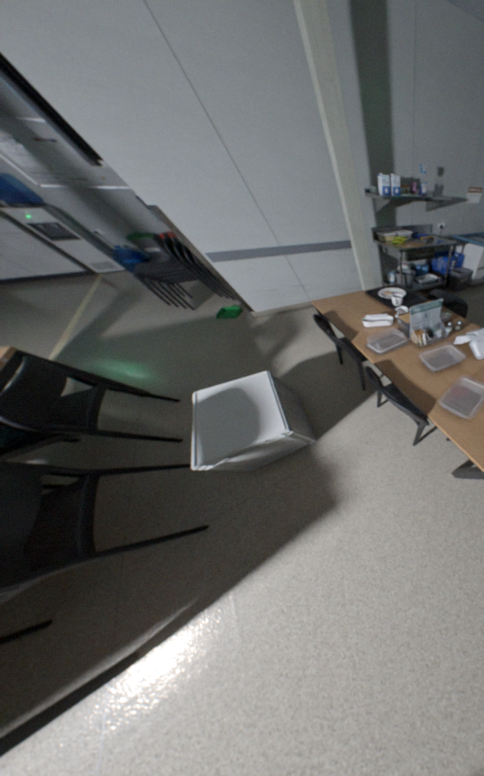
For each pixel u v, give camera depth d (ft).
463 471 3.224
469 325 4.506
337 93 4.111
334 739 2.135
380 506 3.652
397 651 2.549
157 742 2.079
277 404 3.754
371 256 8.645
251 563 3.047
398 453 4.364
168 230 11.064
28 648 2.434
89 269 10.010
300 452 4.275
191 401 5.047
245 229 5.841
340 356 5.914
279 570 3.009
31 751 2.018
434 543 3.320
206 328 7.293
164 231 11.014
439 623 2.726
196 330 7.176
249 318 7.909
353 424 4.812
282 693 2.307
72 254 9.331
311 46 3.568
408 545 3.285
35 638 2.486
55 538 2.244
